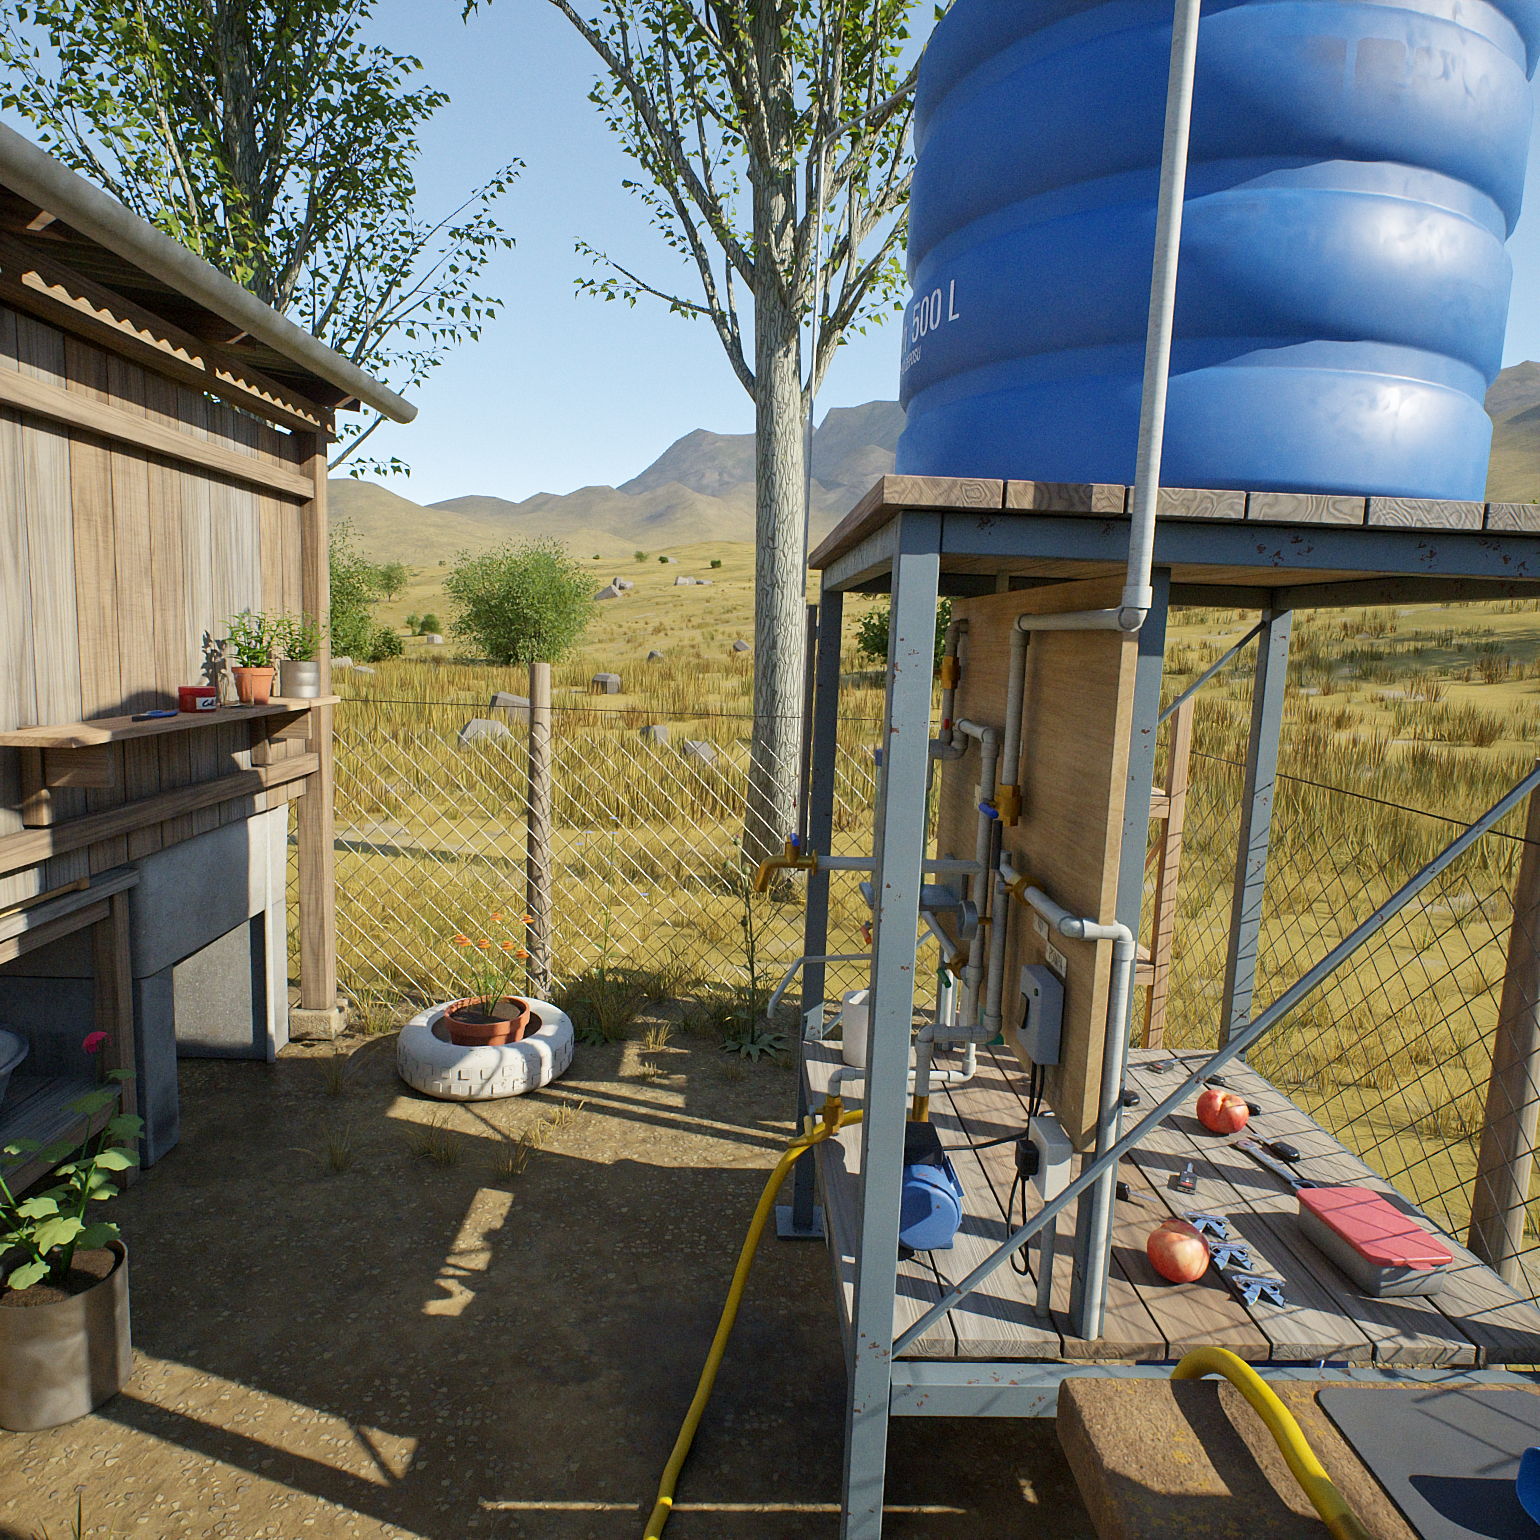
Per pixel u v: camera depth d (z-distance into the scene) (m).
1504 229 1.465
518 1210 2.545
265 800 3.136
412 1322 2.123
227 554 2.848
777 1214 2.551
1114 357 1.375
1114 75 1.329
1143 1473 0.955
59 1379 1.808
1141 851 1.332
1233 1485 0.945
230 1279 2.237
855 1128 2.003
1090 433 1.386
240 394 2.798
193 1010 3.317
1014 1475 1.792
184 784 2.666
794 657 5.481
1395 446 1.336
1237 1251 1.618
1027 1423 1.914
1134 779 1.320
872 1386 1.356
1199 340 1.331
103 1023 2.506
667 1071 3.384
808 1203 2.497
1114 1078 1.365
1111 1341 1.417
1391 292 1.302
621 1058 3.472
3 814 2.005
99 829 2.242
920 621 1.225
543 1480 1.743
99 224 1.795
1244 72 1.271
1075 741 1.448
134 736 2.097
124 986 2.522
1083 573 2.146
